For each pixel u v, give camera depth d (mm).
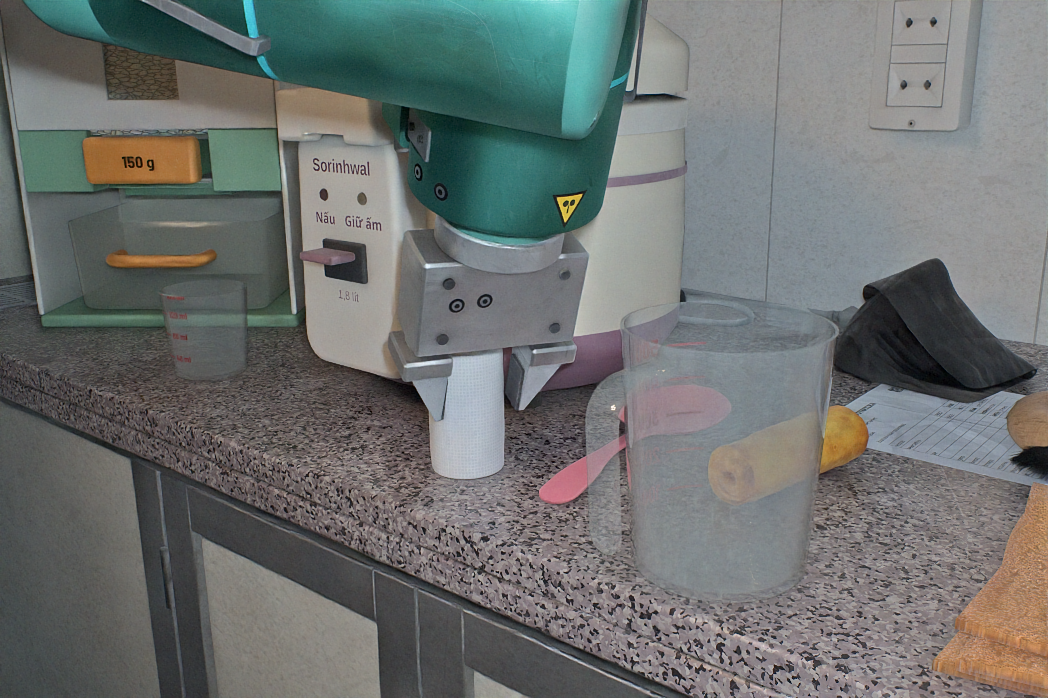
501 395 591
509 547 510
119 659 915
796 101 952
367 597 636
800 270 986
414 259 509
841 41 912
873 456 619
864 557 494
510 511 549
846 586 467
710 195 1032
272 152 894
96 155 875
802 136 955
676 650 455
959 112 827
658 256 710
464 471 589
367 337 678
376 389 757
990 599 422
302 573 678
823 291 975
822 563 488
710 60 999
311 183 680
